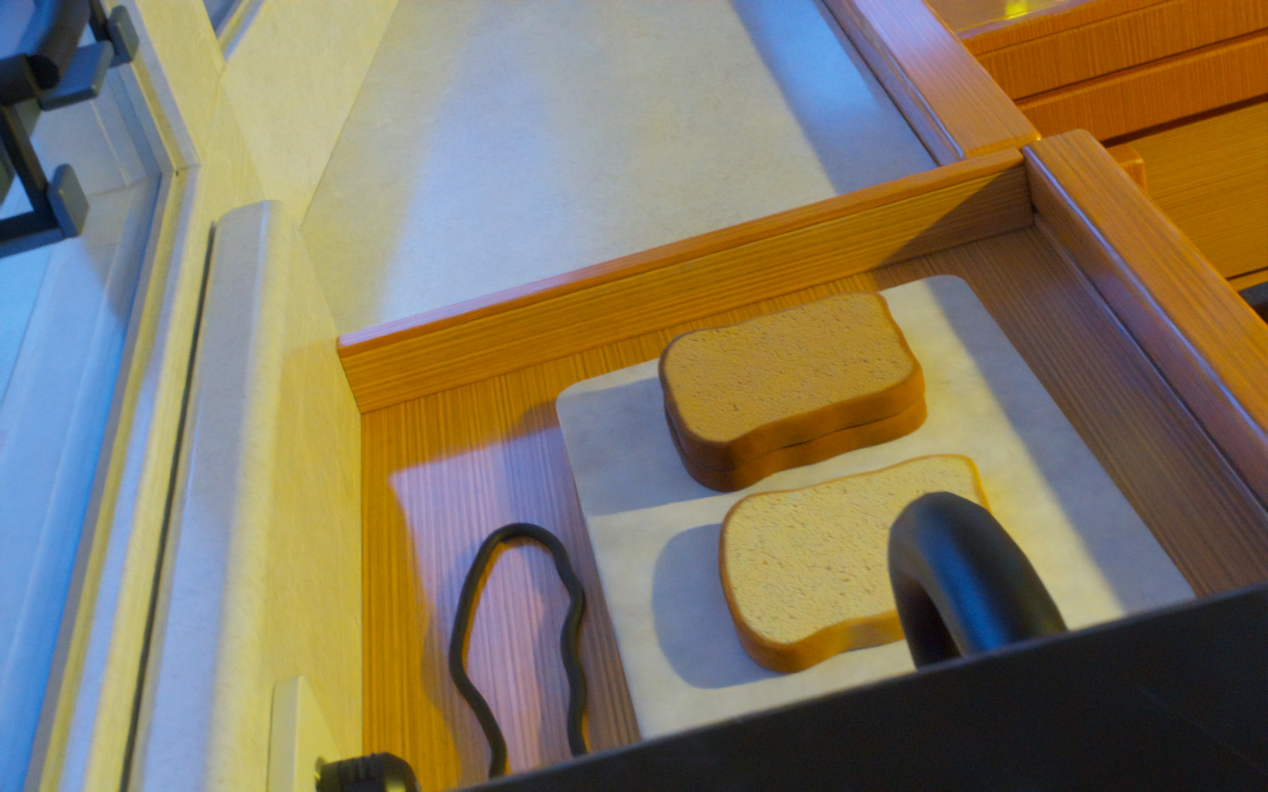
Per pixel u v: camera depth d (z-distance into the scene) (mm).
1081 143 960
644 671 740
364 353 973
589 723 736
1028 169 968
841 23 1247
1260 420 727
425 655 798
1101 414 830
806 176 1068
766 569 756
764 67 1220
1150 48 1695
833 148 1091
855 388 830
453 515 886
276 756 608
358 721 764
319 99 1271
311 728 636
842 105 1140
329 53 1313
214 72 1080
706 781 280
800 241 975
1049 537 751
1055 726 273
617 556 810
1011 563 434
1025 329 904
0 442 766
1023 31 1670
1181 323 797
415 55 1402
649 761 287
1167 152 1774
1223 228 1821
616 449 883
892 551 489
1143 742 266
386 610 833
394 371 980
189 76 1005
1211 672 274
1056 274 941
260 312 843
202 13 1085
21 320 1225
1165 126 1761
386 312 1049
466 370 985
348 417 949
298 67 1239
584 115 1224
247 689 614
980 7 1772
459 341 977
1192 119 1762
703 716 709
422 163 1221
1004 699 280
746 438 818
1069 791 261
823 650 717
